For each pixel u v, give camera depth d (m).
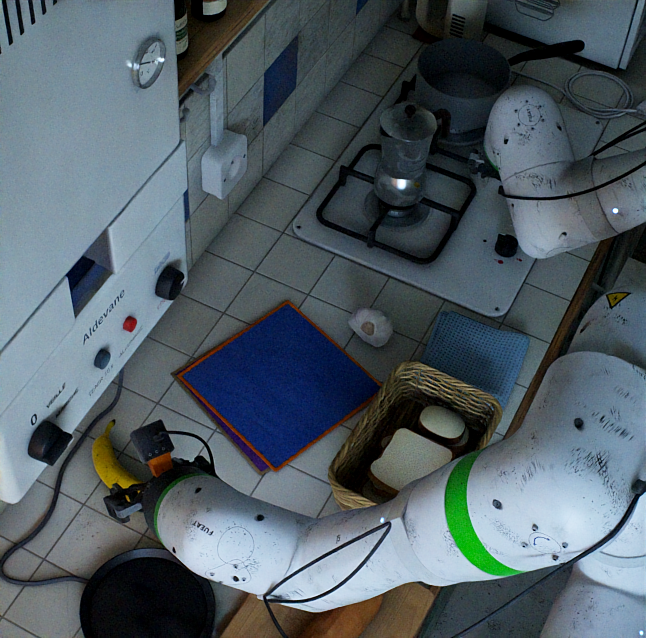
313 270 1.993
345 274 1.991
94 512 1.690
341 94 2.273
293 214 2.071
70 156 1.023
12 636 1.565
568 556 1.045
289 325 1.913
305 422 1.800
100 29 0.984
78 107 1.003
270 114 2.032
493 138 1.631
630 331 1.126
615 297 1.162
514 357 1.878
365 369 1.872
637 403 1.069
